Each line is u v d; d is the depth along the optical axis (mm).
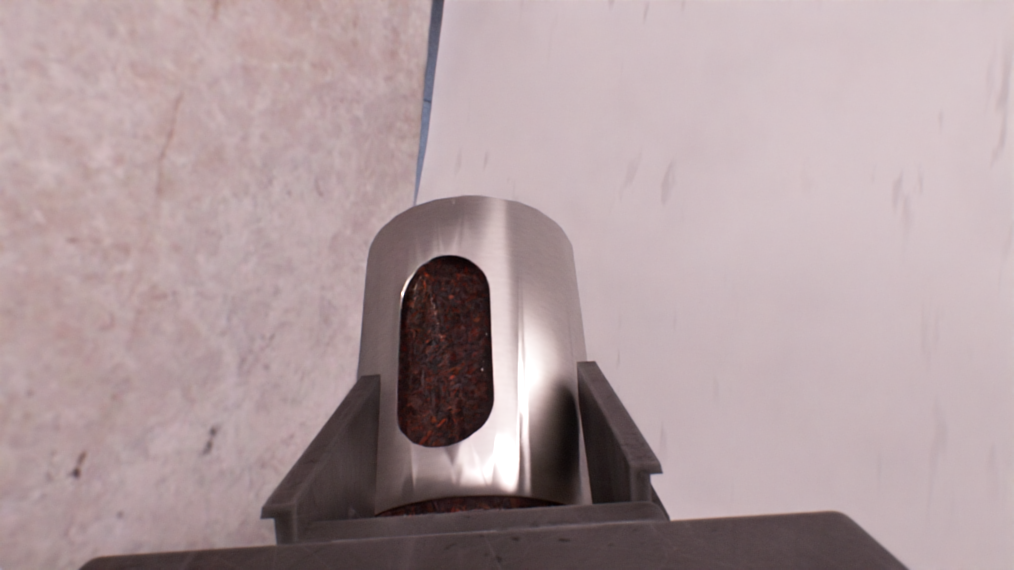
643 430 425
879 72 362
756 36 402
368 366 192
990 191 327
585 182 457
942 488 333
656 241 421
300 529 107
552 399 178
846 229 361
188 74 408
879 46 363
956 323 330
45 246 359
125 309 390
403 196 534
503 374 175
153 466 406
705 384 402
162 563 94
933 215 339
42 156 356
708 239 403
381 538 97
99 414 383
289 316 467
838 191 366
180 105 406
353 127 496
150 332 400
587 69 468
